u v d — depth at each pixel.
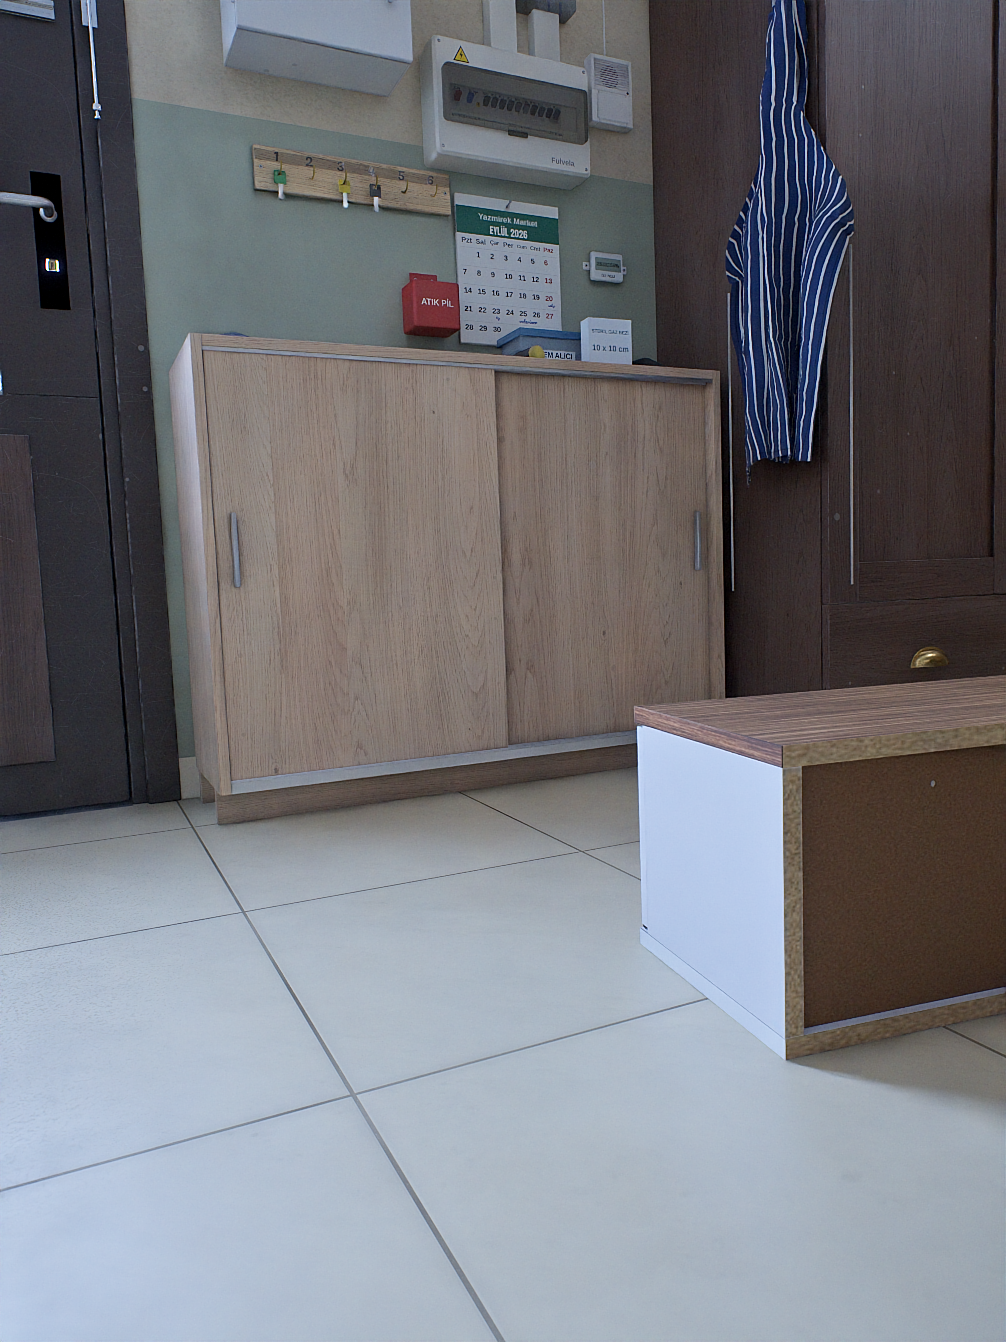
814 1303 0.518
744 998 0.827
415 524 1.685
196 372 1.506
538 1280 0.542
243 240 1.809
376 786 1.735
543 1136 0.682
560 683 1.857
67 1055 0.829
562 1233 0.580
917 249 1.827
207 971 1.000
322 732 1.639
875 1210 0.590
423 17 1.928
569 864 1.323
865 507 1.816
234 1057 0.814
